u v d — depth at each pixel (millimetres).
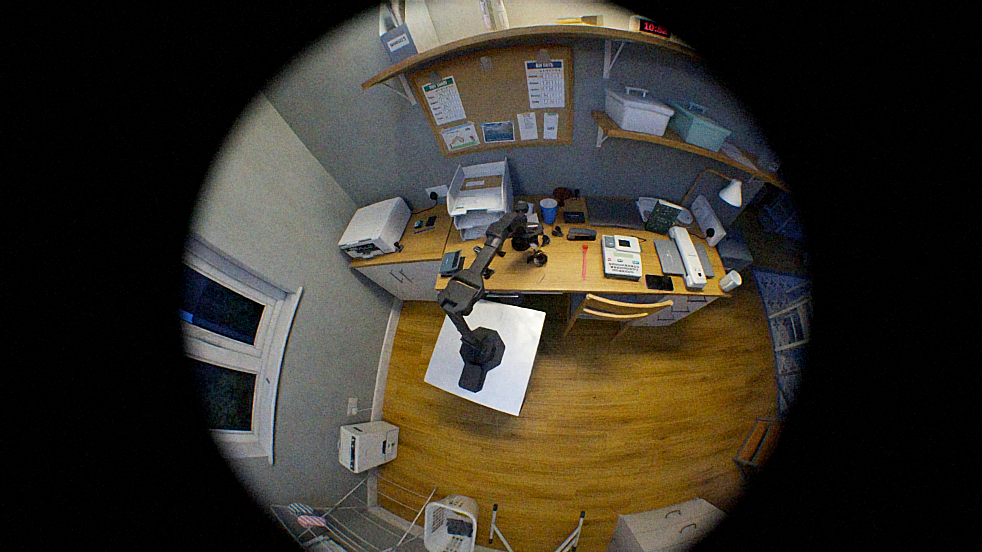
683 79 278
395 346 1685
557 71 435
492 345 815
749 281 1137
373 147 787
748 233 1309
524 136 741
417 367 1566
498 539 858
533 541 811
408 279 1258
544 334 1478
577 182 952
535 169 923
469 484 1108
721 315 1146
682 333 1213
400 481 1167
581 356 1356
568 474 1025
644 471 886
